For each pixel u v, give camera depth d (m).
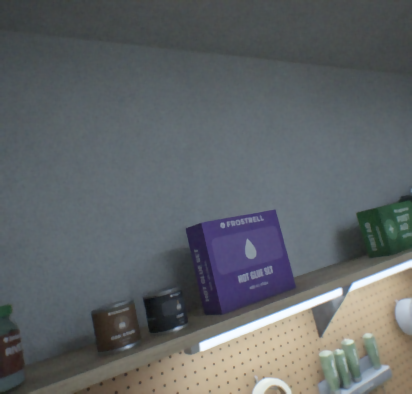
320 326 1.028
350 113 1.430
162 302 0.685
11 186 0.764
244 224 0.831
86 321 0.770
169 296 0.690
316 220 1.186
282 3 0.981
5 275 0.719
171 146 0.984
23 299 0.723
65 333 0.745
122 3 0.842
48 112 0.842
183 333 0.647
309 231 1.158
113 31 0.931
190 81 1.073
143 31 0.959
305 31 1.147
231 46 1.131
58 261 0.773
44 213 0.783
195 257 0.801
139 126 0.951
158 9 0.890
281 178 1.156
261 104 1.196
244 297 0.779
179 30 0.991
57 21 0.850
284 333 0.983
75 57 0.911
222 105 1.111
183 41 1.046
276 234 0.876
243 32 1.072
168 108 1.010
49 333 0.731
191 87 1.069
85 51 0.928
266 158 1.146
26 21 0.827
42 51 0.872
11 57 0.832
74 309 0.764
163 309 0.683
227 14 0.972
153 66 1.021
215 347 0.874
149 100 0.986
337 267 1.063
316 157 1.265
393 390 1.131
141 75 0.994
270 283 0.827
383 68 1.594
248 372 0.900
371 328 1.152
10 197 0.758
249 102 1.171
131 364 0.575
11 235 0.741
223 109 1.109
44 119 0.834
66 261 0.780
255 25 1.051
